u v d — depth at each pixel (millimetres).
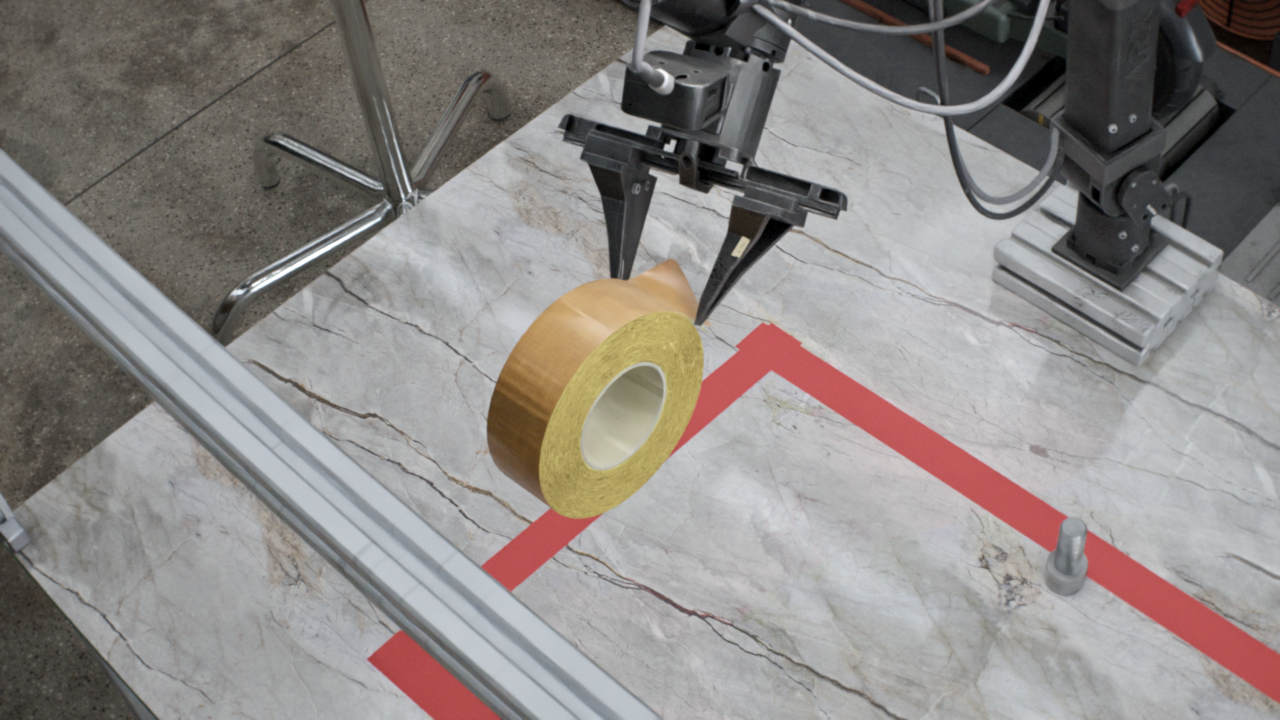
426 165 2577
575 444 947
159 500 1352
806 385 1358
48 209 507
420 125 2840
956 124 2561
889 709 1165
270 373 1427
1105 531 1238
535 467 935
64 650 2234
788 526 1273
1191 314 1362
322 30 3043
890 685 1177
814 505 1283
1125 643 1176
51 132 2952
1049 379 1335
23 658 2231
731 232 957
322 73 2962
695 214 1494
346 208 2730
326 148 2830
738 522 1280
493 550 1288
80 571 1314
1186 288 1329
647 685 1199
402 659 1233
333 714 1209
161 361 460
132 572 1308
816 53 933
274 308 2603
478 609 403
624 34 2938
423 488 1332
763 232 991
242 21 3092
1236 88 2555
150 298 476
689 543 1273
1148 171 1240
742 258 963
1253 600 1184
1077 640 1182
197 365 464
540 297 1450
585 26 2964
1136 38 1149
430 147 2597
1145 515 1243
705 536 1276
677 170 982
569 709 380
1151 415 1301
